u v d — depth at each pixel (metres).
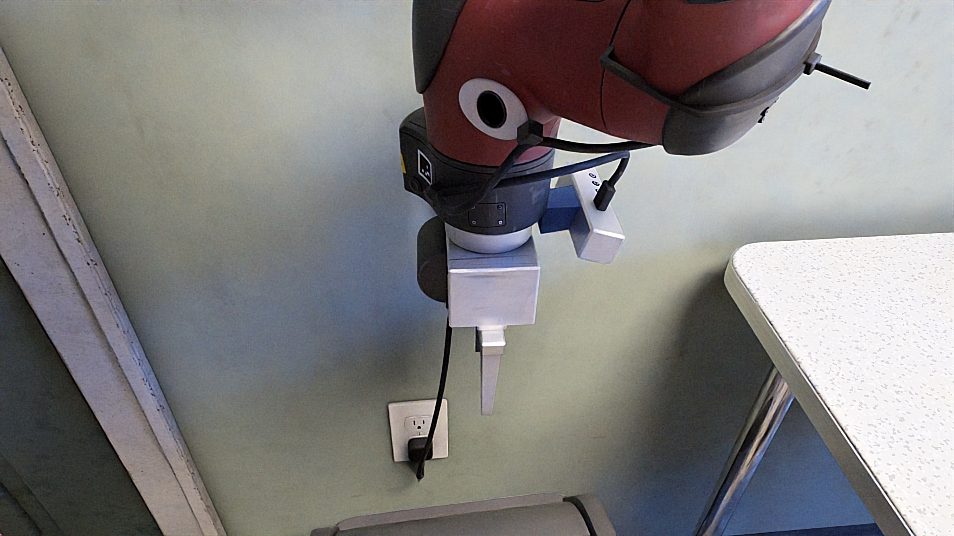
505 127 0.332
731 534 1.060
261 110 0.504
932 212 0.654
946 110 0.578
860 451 0.435
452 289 0.424
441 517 0.708
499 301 0.435
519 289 0.429
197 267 0.593
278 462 0.797
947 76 0.556
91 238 0.558
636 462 0.891
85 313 0.593
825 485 0.990
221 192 0.546
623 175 0.582
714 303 0.704
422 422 0.768
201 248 0.580
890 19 0.516
